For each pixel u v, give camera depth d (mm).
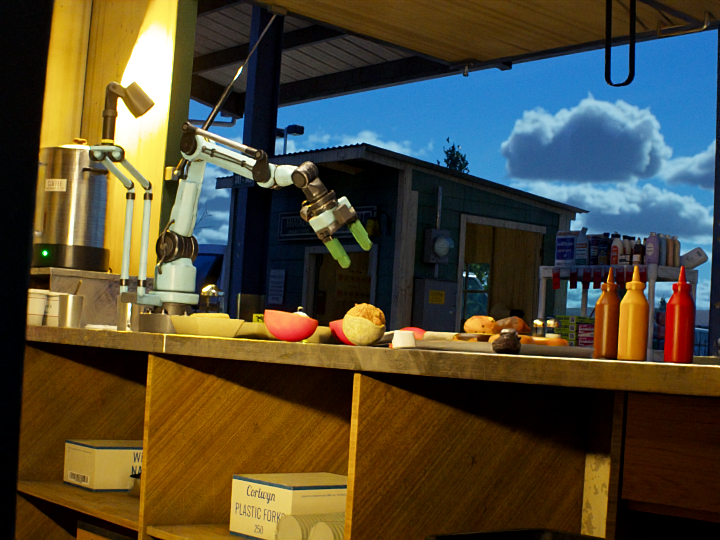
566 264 7199
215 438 2853
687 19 3781
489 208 11089
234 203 12477
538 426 2460
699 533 1843
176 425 2792
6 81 538
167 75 4035
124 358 3562
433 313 10473
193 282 3102
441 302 10528
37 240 3798
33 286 4350
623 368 1704
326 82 16055
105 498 3139
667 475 1663
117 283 3809
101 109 4382
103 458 3262
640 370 1680
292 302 11581
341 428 3071
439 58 4578
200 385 2832
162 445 2769
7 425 536
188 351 2585
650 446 1691
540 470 2462
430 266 10662
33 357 3392
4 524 534
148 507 2744
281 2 4089
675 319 2586
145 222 2942
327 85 16032
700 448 1626
